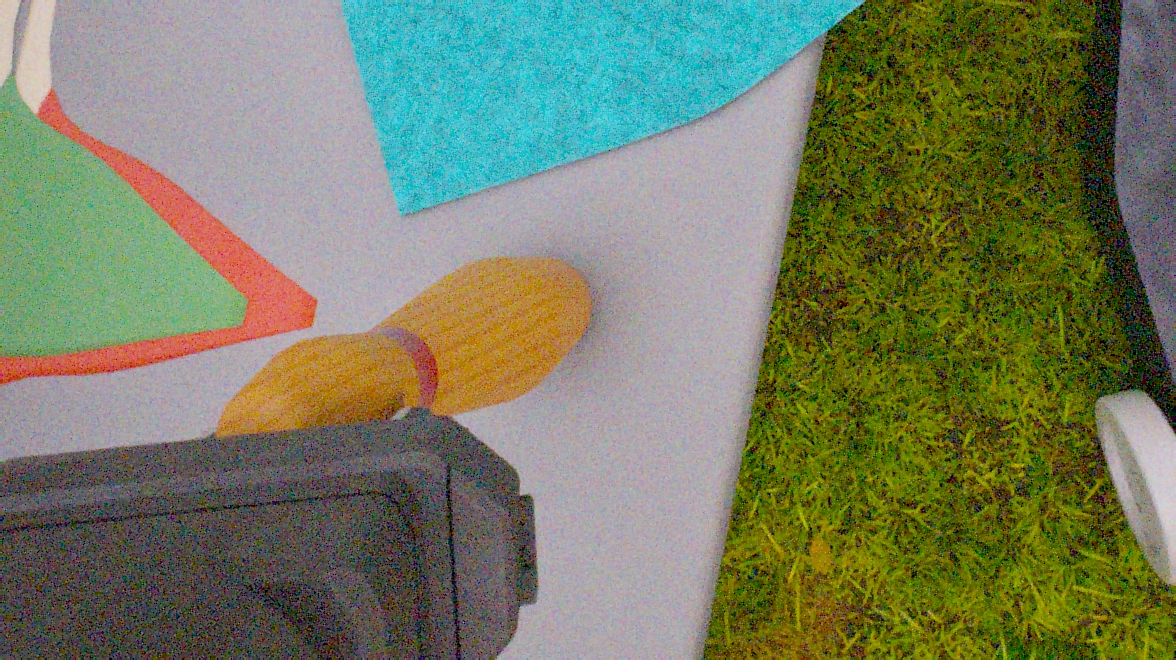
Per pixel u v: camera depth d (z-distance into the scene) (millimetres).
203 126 483
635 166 458
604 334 455
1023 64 1161
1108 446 1096
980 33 1149
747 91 454
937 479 1136
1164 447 956
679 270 453
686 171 455
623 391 453
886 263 1167
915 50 1172
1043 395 1142
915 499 1135
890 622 1142
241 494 175
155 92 486
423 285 466
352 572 147
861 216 1176
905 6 1185
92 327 482
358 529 159
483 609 187
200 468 182
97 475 181
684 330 451
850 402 1166
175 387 477
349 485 177
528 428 456
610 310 455
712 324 450
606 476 451
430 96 467
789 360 1156
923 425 1141
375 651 147
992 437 1146
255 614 124
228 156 480
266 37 482
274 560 149
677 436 449
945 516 1141
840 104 1187
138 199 483
